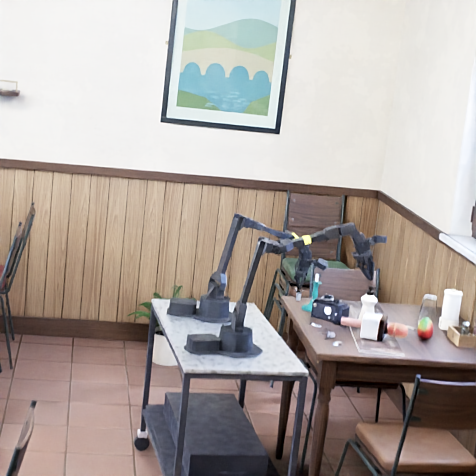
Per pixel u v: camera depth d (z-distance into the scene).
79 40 5.897
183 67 5.994
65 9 5.852
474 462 3.856
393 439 3.980
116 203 6.120
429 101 5.542
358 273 5.141
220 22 5.969
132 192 6.119
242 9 5.970
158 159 6.098
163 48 5.969
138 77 5.984
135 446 4.747
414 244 5.613
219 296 4.412
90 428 4.944
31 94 5.924
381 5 6.084
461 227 5.108
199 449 4.046
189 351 3.948
